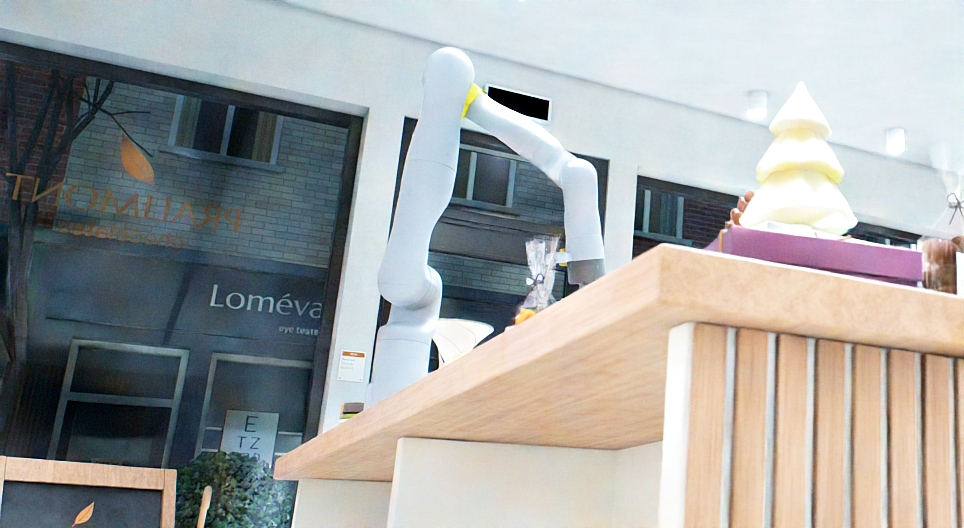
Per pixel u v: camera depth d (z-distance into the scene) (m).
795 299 0.755
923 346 0.832
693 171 5.833
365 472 1.960
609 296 0.767
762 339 0.769
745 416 0.747
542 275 1.321
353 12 4.930
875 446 0.802
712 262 0.725
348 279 4.731
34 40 4.339
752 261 0.743
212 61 4.633
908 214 6.610
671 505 0.720
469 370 1.046
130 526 2.978
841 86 5.665
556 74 5.517
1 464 2.752
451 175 2.068
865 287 0.791
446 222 5.059
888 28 5.056
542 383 1.006
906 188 6.650
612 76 5.561
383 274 1.975
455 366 1.093
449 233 5.054
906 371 0.834
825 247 0.831
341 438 1.566
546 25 5.041
